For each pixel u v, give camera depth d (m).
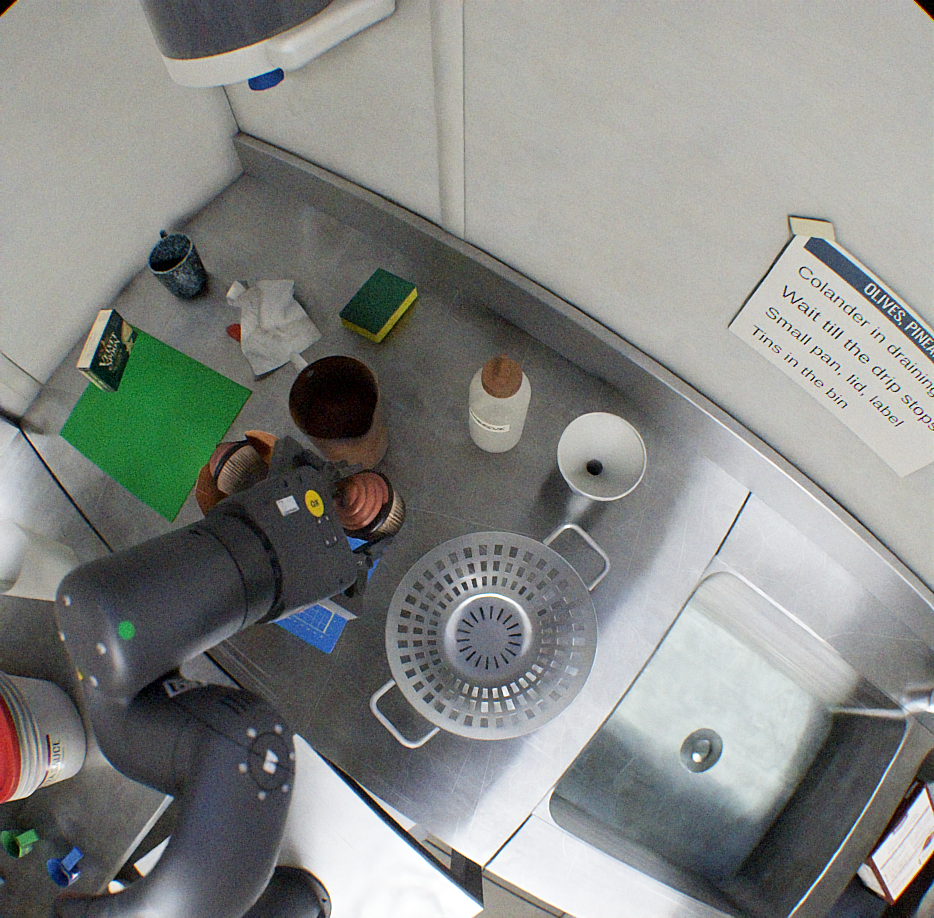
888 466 0.557
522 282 0.770
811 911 0.583
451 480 0.795
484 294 0.845
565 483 0.793
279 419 0.822
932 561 0.603
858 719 0.809
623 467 0.729
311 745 0.693
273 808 0.251
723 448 0.752
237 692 0.273
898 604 0.698
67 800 0.643
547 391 0.832
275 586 0.371
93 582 0.249
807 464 0.680
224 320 0.873
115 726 0.261
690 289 0.589
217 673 0.718
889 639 0.715
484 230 0.750
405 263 0.898
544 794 0.673
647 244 0.577
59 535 0.770
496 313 0.869
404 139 0.673
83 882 0.597
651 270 0.608
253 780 0.244
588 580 0.755
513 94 0.502
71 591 0.247
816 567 0.753
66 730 0.630
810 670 0.828
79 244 0.752
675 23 0.323
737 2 0.270
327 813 0.711
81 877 0.600
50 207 0.650
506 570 0.760
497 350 0.851
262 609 0.354
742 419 0.712
